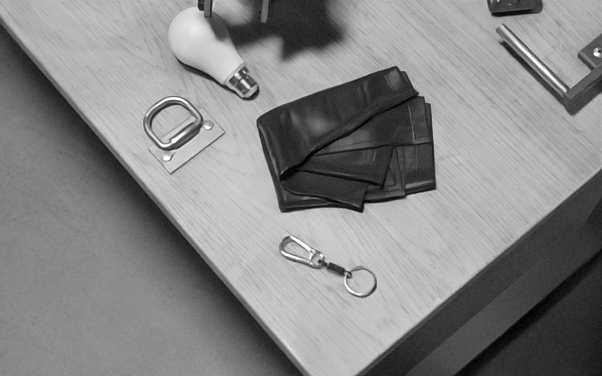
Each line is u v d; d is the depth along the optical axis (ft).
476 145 4.210
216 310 6.991
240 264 4.060
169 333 6.944
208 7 3.969
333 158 4.148
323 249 4.079
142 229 7.162
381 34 4.360
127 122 4.240
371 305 4.011
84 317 6.976
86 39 4.352
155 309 6.993
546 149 4.205
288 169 4.131
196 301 7.010
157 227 7.166
